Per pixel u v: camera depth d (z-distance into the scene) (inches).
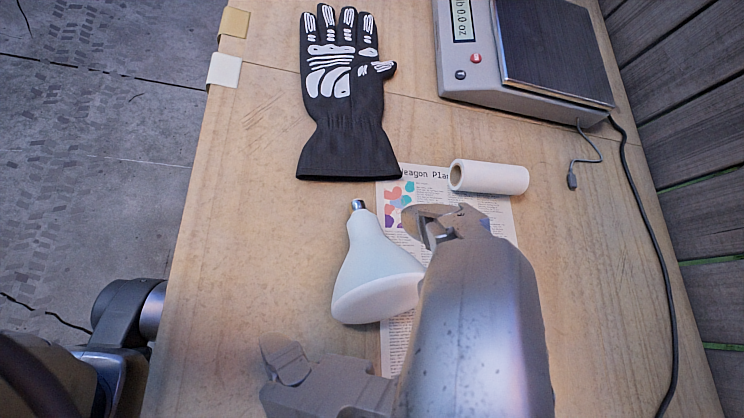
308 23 16.83
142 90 48.20
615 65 26.08
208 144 13.76
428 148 17.41
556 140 20.91
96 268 39.64
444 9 19.84
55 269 38.35
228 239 12.82
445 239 5.74
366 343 13.22
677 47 22.25
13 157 40.55
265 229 13.39
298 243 13.63
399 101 17.81
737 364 17.88
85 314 37.93
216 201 13.13
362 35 17.81
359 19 18.28
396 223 15.35
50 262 38.43
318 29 17.21
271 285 12.78
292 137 15.09
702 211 20.06
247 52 15.77
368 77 16.80
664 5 23.35
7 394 7.50
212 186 13.27
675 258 20.93
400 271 10.52
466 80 18.00
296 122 15.40
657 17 23.74
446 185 16.97
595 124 22.76
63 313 37.34
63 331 36.84
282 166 14.49
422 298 3.86
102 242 40.67
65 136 43.08
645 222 20.92
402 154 16.75
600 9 28.51
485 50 18.62
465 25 19.27
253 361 11.78
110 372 14.43
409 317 14.10
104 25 49.46
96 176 42.76
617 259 19.25
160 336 11.15
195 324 11.58
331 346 12.77
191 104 49.87
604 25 27.56
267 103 15.24
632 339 17.68
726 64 19.57
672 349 18.33
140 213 43.01
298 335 12.52
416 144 17.24
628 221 20.63
